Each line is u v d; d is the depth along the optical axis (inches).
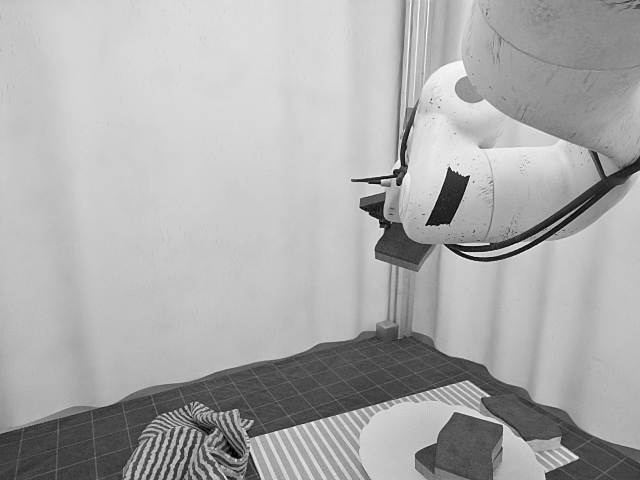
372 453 22.08
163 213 27.98
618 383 24.54
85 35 24.06
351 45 32.44
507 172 11.90
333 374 32.29
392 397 29.42
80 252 25.54
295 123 31.60
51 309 26.05
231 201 30.16
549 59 6.47
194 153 28.54
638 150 8.87
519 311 30.05
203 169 29.05
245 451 20.46
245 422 26.19
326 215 34.88
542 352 28.30
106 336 27.24
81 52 24.04
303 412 27.59
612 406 24.89
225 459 19.77
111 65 24.92
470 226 12.22
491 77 7.45
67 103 23.85
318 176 33.83
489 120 12.69
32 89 23.28
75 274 25.79
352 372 32.63
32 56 22.93
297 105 31.47
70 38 23.51
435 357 35.21
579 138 7.92
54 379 26.82
